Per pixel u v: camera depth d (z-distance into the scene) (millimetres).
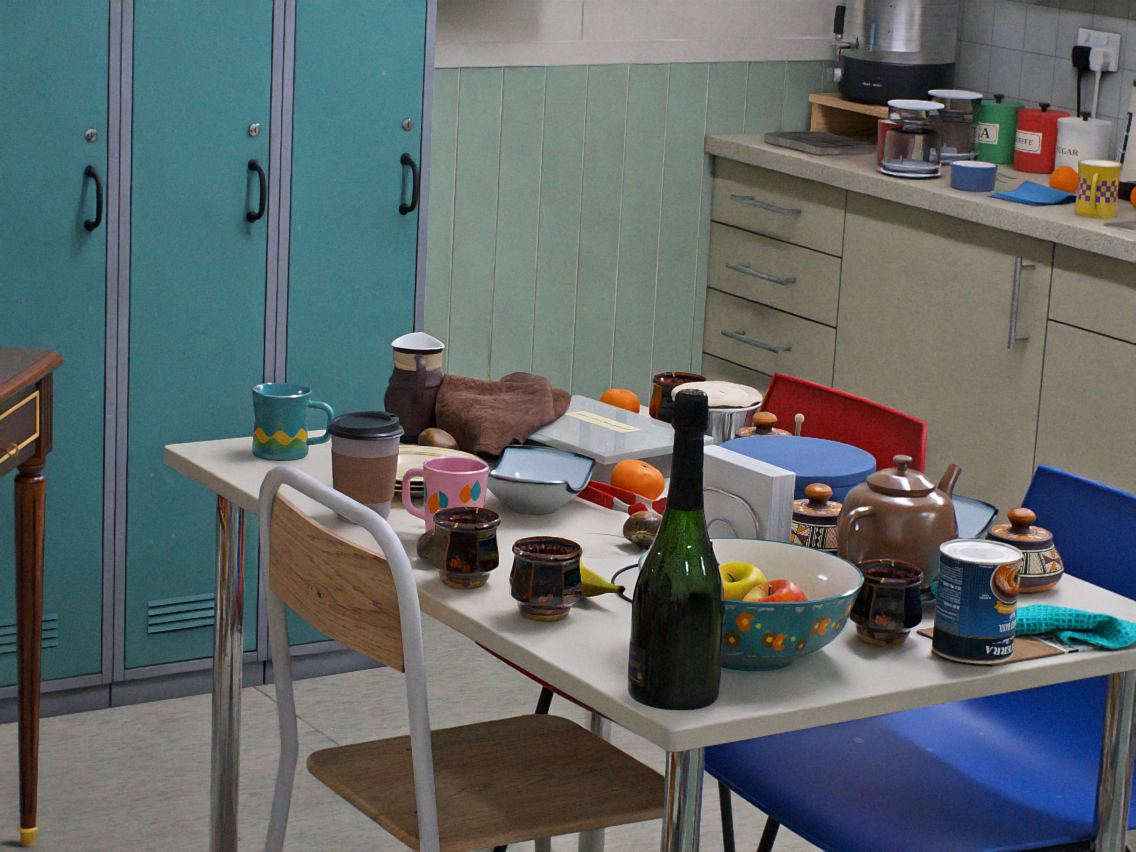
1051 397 4992
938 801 3373
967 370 5181
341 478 3354
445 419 3733
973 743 3557
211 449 3685
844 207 5451
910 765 3483
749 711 2784
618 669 2890
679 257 5817
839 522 3169
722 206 5797
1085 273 4890
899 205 5308
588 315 5726
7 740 4664
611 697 2808
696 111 5754
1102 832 3178
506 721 3551
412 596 3020
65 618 4744
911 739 3554
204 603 4883
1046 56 5743
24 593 4123
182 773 4558
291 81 4741
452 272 5525
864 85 5655
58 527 4698
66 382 4645
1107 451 4882
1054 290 4961
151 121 4619
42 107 4510
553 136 5580
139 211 4645
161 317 4712
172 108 4634
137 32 4569
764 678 2886
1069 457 4966
